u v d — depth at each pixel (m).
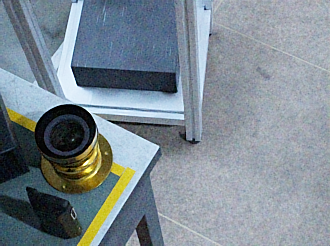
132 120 1.936
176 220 1.921
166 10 1.923
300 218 1.902
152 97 1.921
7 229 1.036
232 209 1.925
